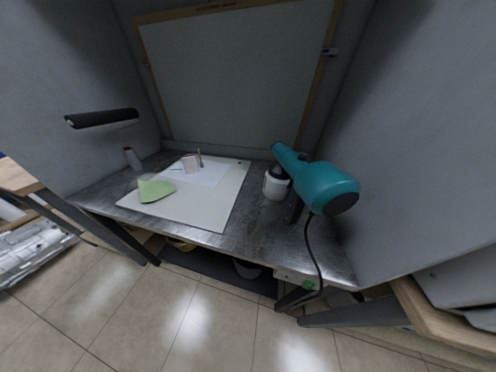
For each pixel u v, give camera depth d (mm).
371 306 311
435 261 148
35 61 348
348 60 415
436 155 164
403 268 180
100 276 888
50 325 688
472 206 127
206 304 775
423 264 158
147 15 461
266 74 478
